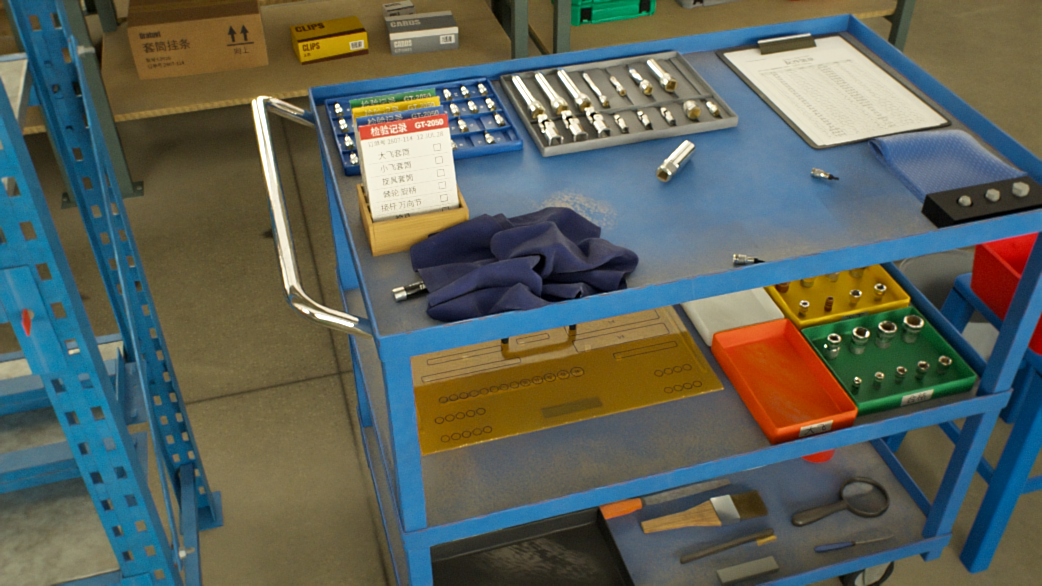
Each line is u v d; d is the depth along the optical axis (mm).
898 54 1590
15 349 2338
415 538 1292
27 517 1391
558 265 1170
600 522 1724
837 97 1526
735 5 3275
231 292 2497
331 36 2945
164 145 3034
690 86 1558
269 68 2943
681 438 1447
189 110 2782
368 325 1115
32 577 1317
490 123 1464
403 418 1160
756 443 1439
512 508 1313
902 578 1855
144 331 1691
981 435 1534
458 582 1647
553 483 1384
